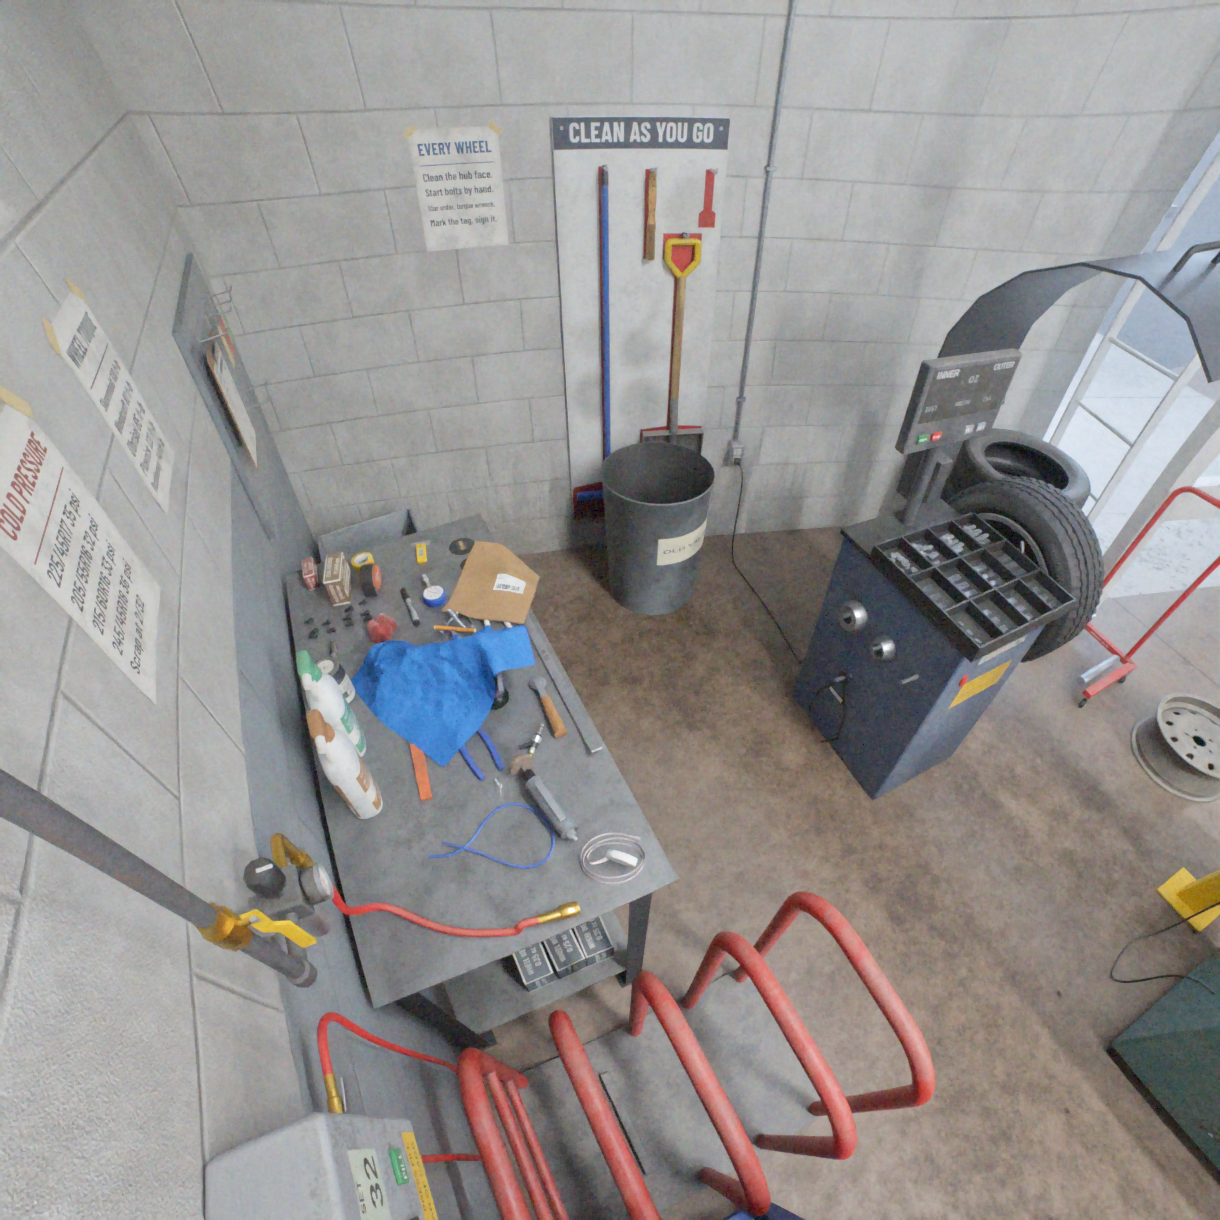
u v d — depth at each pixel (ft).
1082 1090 5.181
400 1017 3.846
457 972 3.309
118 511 2.283
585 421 8.284
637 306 7.138
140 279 3.535
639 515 7.710
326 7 4.673
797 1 5.069
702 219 6.413
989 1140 4.955
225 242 5.783
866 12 5.194
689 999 5.433
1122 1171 4.795
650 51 5.184
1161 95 6.073
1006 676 6.291
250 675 3.522
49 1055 1.100
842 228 6.697
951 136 6.037
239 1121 1.596
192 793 2.183
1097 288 7.609
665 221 6.383
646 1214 2.688
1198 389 15.577
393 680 4.352
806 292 7.296
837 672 7.115
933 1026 5.625
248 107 5.036
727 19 5.089
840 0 5.109
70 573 1.779
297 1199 1.335
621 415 8.299
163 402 3.286
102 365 2.526
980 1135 4.984
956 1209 4.643
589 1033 5.664
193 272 4.957
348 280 6.341
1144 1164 4.827
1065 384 8.789
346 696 4.382
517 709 4.455
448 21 4.833
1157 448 13.189
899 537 5.819
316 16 4.700
